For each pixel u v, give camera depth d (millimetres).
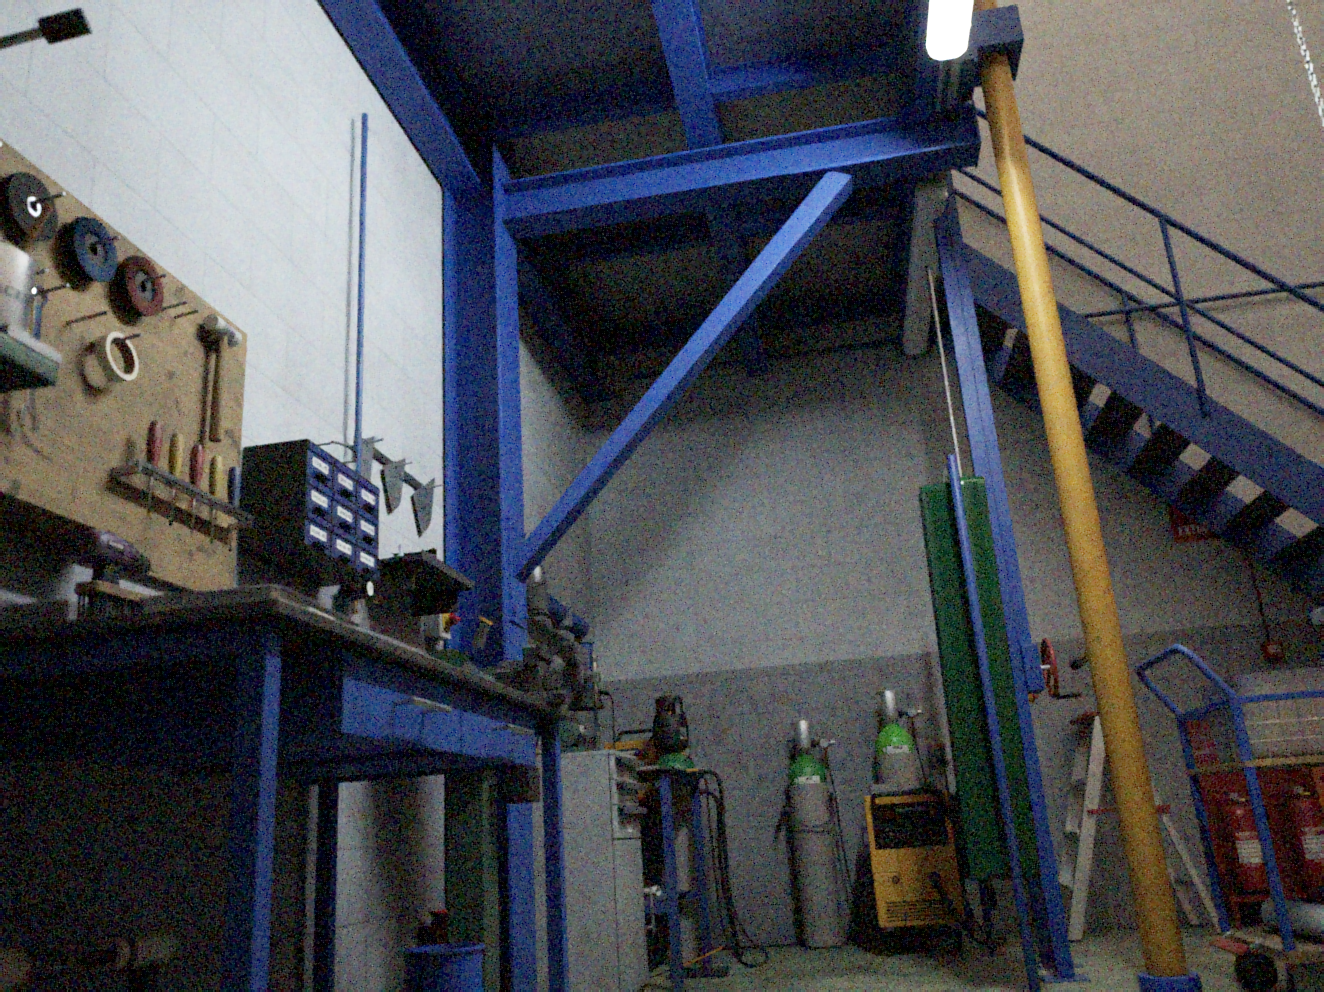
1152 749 5579
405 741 1796
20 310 1078
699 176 4397
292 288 3056
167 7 2587
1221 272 6239
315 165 3299
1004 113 4011
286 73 3176
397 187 3970
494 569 4066
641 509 6474
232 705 1616
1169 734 5584
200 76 2699
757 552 6266
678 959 4229
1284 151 6380
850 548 6172
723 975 4553
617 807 3966
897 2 4098
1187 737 3626
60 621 1430
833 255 5882
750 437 6478
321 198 3314
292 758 2035
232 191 2789
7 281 1069
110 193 2286
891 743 5573
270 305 2918
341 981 2872
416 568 3349
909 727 5831
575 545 6086
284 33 3194
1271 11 6655
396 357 3767
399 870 3307
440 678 1984
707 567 6295
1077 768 5526
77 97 2216
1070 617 5842
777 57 4338
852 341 6536
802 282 6151
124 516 2174
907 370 6418
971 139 4219
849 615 6064
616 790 3994
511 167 4692
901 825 4957
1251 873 5181
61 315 2059
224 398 2507
